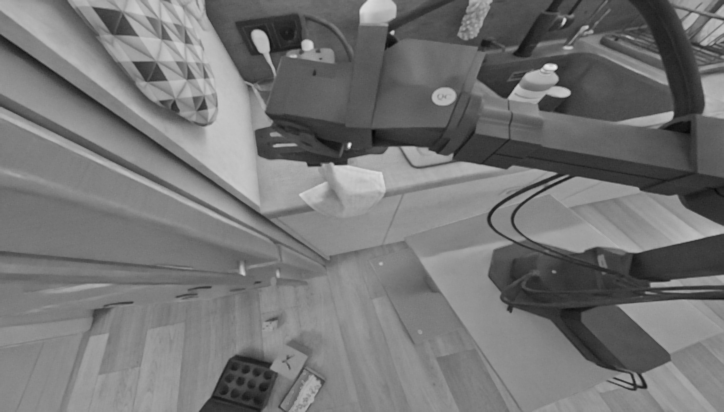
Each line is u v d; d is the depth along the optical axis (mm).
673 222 1236
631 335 350
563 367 372
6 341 833
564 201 981
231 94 466
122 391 943
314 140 152
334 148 184
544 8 607
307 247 833
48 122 145
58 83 156
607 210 1299
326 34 559
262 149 241
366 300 1094
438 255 490
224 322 1072
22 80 136
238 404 865
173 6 201
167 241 242
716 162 103
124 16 160
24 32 127
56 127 149
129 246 234
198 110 236
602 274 313
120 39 162
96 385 960
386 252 1226
